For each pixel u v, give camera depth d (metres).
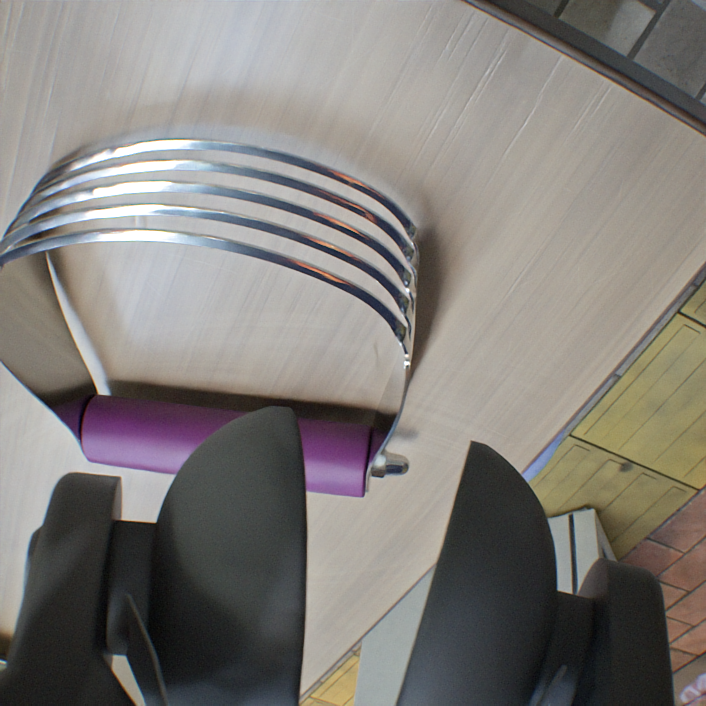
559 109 0.233
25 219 0.245
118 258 0.289
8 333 0.267
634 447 1.356
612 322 0.280
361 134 0.247
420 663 0.064
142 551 0.076
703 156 0.235
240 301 0.295
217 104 0.246
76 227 0.283
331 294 0.288
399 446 0.333
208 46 0.234
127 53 0.238
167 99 0.247
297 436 0.075
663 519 1.473
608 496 1.448
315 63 0.234
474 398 0.311
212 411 0.316
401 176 0.255
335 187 0.260
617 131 0.235
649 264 0.263
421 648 0.064
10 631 0.499
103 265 0.292
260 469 0.071
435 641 0.064
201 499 0.072
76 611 0.060
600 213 0.253
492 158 0.247
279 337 0.304
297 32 0.228
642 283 0.268
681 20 0.897
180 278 0.292
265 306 0.295
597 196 0.250
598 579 0.081
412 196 0.259
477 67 0.228
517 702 0.069
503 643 0.067
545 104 0.233
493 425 0.319
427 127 0.243
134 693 0.420
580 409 0.309
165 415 0.312
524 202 0.255
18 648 0.055
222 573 0.067
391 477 0.346
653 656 0.066
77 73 0.244
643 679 0.063
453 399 0.313
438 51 0.227
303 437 0.306
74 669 0.054
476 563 0.068
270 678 0.064
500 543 0.070
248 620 0.065
